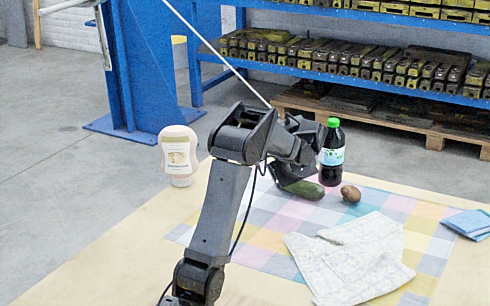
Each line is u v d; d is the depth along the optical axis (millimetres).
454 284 1168
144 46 3416
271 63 3665
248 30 3766
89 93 4475
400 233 1308
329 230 1338
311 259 1241
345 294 1135
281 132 1113
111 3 3301
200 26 5161
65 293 1174
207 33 5159
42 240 2745
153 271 1234
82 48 5481
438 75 3119
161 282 1201
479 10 2939
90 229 2821
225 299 1132
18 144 3696
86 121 3994
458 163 3325
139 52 3459
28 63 5207
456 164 3315
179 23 5264
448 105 3688
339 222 1380
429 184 3124
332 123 1436
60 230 2818
